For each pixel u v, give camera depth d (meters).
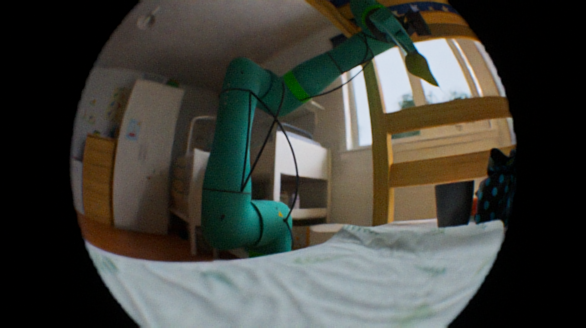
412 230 0.173
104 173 1.464
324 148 1.616
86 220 0.899
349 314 0.062
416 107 0.541
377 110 0.629
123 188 1.619
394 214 1.126
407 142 1.101
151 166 1.968
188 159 1.869
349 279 0.103
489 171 0.192
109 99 1.732
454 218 0.195
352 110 1.550
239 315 0.057
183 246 1.717
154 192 1.959
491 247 0.061
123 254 0.876
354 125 1.521
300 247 1.373
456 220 0.192
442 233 0.141
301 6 1.505
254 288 0.084
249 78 0.480
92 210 1.174
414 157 1.084
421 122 0.526
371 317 0.056
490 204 0.152
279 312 0.065
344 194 1.423
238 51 2.259
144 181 1.873
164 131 2.132
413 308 0.052
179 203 1.995
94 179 1.297
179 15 1.334
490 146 0.641
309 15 1.640
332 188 1.505
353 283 0.096
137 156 1.822
